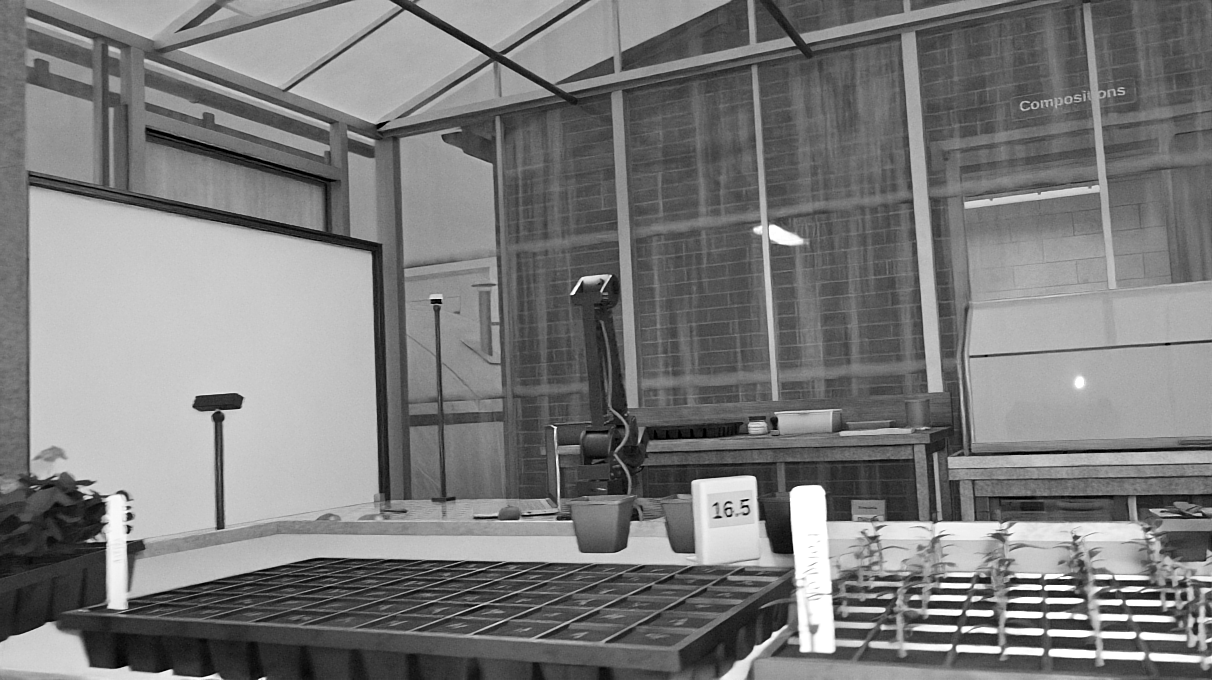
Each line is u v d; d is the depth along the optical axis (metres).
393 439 4.465
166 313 2.768
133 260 2.684
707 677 0.638
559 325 5.494
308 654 0.704
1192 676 0.470
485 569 0.900
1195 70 4.240
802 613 0.554
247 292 3.046
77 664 0.813
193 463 2.811
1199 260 4.154
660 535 1.440
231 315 2.981
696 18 5.056
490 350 9.876
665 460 3.251
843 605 0.634
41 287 2.438
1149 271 8.294
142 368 2.683
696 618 0.658
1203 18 4.237
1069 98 4.442
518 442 5.568
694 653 0.584
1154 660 0.503
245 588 0.867
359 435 3.464
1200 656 0.479
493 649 0.614
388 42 3.989
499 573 0.890
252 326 3.053
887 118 4.785
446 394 8.362
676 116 5.258
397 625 0.676
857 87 4.855
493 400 8.908
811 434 3.294
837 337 4.834
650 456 3.274
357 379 3.477
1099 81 4.397
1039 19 4.516
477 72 4.457
